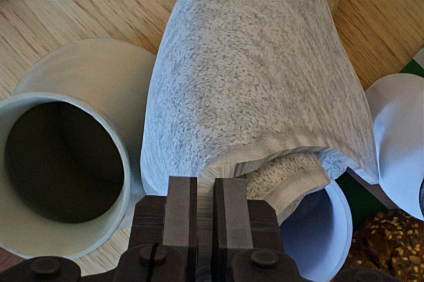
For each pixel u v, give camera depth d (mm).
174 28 313
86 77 460
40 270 127
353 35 581
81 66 472
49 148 582
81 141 602
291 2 366
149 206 168
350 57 584
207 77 243
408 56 581
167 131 236
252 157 199
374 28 579
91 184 593
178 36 294
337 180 600
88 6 591
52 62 487
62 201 556
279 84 264
